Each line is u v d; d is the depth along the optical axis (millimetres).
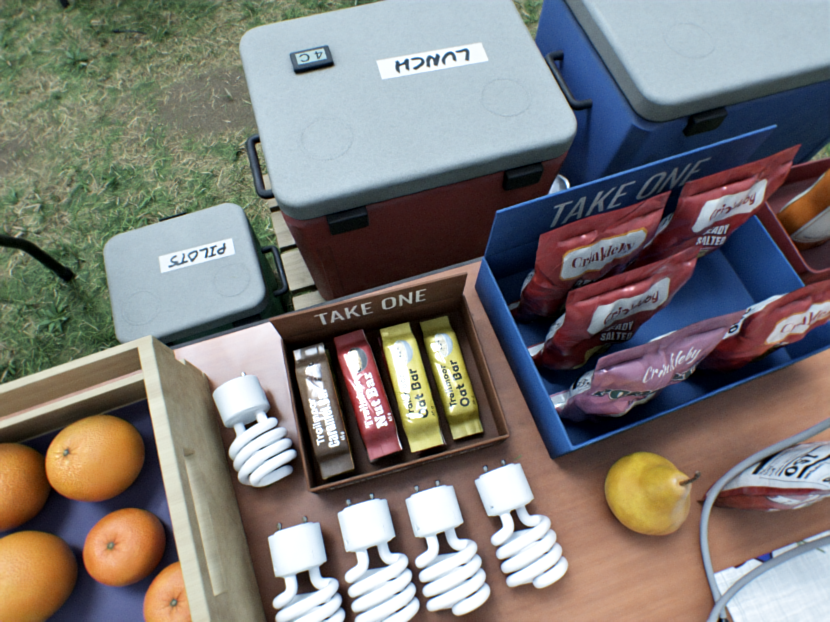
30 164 1523
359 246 845
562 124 749
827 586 461
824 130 978
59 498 474
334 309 471
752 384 533
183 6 1781
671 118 764
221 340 545
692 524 482
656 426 516
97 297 1364
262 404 480
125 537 421
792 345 534
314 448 465
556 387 527
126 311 1029
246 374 532
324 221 750
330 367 495
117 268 1064
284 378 530
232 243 1089
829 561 469
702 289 571
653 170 463
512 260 537
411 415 473
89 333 1326
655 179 482
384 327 548
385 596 408
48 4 1781
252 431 455
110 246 1083
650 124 784
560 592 459
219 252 1080
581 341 460
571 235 421
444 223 860
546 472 498
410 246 900
